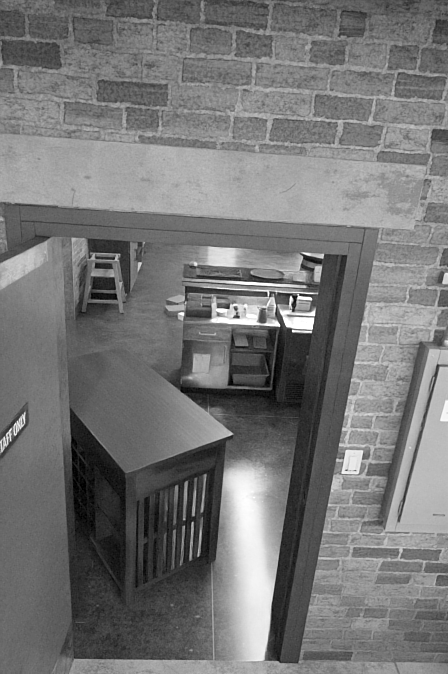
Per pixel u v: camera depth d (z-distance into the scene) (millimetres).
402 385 1971
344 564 2311
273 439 4360
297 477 2344
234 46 1512
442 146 1643
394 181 1672
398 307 1848
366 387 1968
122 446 2561
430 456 1951
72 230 1684
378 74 1556
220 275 5028
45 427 1801
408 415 1968
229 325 4672
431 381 1842
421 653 2560
